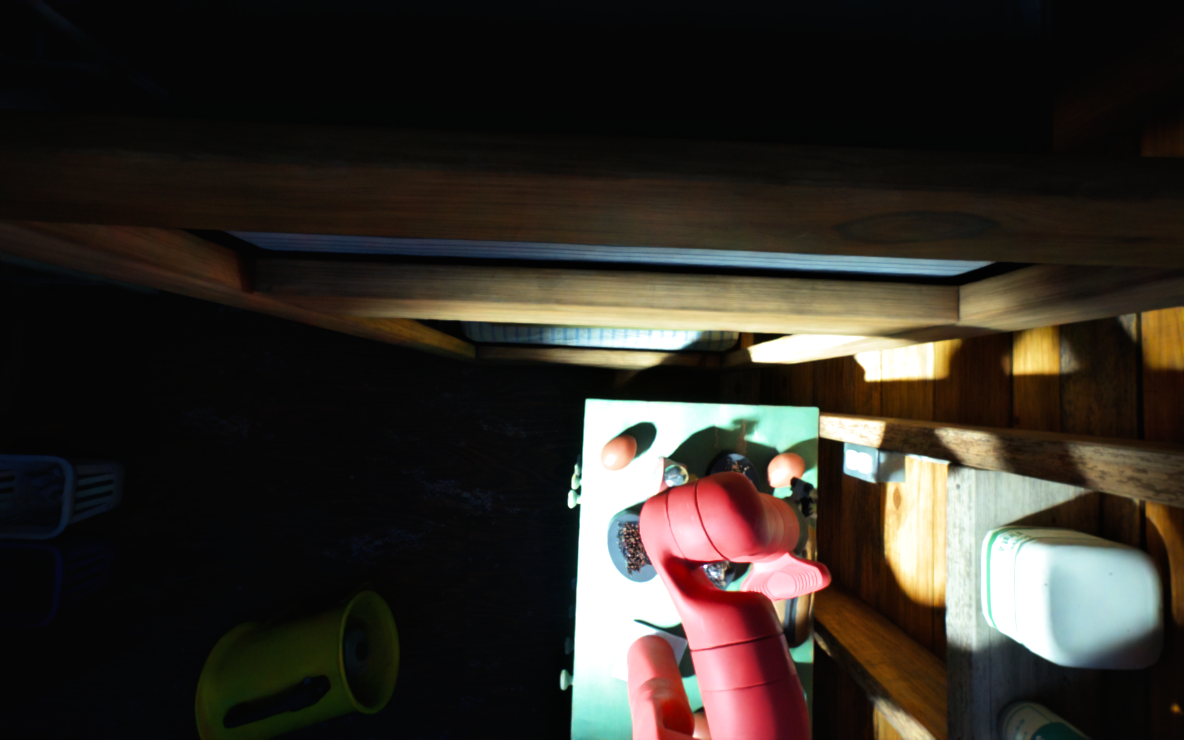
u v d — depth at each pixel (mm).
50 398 1819
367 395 1828
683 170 192
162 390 1824
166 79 1888
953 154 193
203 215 253
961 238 243
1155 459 397
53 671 1459
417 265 482
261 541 1796
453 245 462
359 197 220
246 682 1405
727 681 337
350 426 1821
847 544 1144
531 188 204
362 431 1821
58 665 1474
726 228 243
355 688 1612
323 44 397
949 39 401
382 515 1805
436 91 396
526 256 492
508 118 394
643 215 230
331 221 255
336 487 1809
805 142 396
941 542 841
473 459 1818
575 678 946
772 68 399
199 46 392
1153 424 535
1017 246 252
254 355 1833
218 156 191
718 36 400
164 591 1785
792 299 483
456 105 395
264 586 1788
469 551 1800
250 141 191
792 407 978
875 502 1039
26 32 1827
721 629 351
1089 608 507
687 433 973
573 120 394
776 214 222
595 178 193
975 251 262
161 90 1822
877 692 750
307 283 480
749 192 199
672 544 396
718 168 192
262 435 1817
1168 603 516
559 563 1800
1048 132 434
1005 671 572
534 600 1792
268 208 239
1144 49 443
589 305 482
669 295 482
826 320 507
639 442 971
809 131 397
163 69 1890
